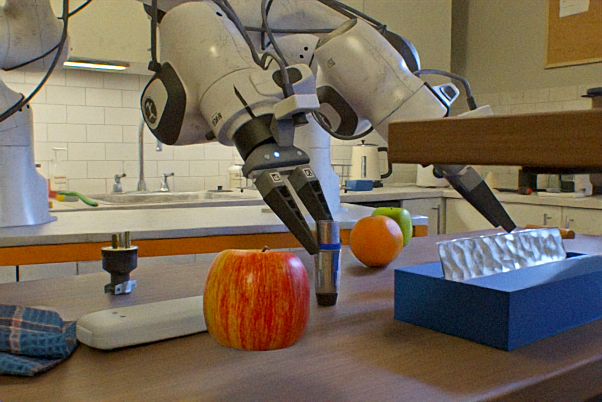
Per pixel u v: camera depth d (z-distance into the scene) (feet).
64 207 6.254
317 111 2.770
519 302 1.659
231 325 1.313
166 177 8.433
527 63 10.440
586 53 9.553
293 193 4.182
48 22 3.484
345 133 2.819
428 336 1.771
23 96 3.526
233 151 9.497
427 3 10.284
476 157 0.867
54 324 1.683
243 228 3.549
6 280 5.861
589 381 1.577
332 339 1.739
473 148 0.870
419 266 1.990
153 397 1.323
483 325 1.695
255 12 2.927
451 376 1.453
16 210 3.457
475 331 1.716
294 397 1.326
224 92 2.195
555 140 0.767
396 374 1.465
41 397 1.321
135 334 1.630
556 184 10.099
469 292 1.726
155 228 3.394
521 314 1.669
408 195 8.913
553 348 1.665
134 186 8.598
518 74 10.591
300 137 4.162
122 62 7.407
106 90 8.285
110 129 8.350
